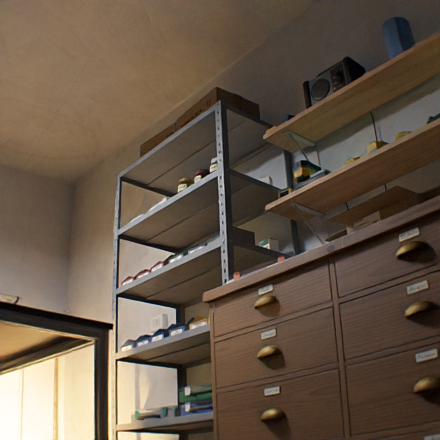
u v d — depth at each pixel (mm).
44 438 3682
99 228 4074
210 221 2915
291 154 2781
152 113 3765
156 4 2880
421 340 1410
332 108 2410
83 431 3601
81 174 4448
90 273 4012
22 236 4129
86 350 3807
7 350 2154
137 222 2842
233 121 2720
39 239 4219
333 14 2787
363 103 2381
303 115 2454
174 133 2791
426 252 1466
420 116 2256
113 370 2681
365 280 1595
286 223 2691
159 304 3019
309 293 1739
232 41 3176
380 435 1418
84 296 4004
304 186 2318
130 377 3329
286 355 1743
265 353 1773
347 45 2668
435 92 2223
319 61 2790
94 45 3124
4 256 3976
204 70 3394
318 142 2663
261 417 1721
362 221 1925
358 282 1612
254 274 1915
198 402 2350
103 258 3921
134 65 3309
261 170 2917
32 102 3558
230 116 2682
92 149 4107
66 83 3417
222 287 2019
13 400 3639
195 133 2799
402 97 2348
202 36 3127
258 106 2869
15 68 3238
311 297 1729
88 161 4259
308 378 1654
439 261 1430
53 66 3258
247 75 3202
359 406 1495
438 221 1461
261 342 1836
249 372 1841
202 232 3034
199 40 3154
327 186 2283
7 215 4102
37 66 3243
